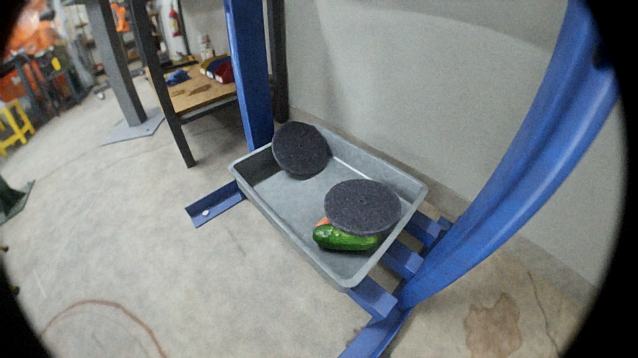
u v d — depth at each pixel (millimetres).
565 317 225
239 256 484
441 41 379
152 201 612
